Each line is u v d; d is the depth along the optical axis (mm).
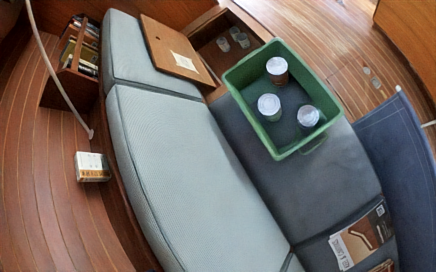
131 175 314
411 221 253
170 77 649
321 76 974
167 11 919
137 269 357
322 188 525
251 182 614
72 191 379
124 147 336
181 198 341
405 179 290
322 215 506
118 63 459
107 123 430
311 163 555
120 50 506
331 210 496
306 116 536
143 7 807
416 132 205
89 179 379
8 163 203
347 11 914
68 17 548
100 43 597
